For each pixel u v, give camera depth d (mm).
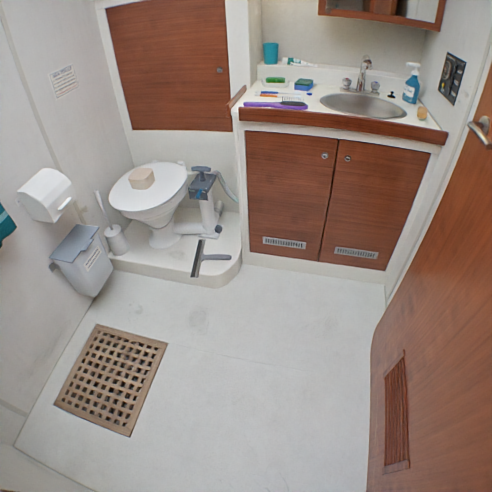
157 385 1136
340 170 1078
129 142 1531
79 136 1167
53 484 659
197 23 1034
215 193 1664
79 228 1218
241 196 1276
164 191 1265
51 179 963
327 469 892
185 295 1456
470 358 476
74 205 1217
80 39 1010
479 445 375
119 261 1507
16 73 779
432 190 974
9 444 891
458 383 497
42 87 906
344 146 1006
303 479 874
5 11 652
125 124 1452
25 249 981
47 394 1081
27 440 932
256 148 1095
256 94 1109
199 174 1413
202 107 1310
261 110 958
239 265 1537
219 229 1559
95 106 1220
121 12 1032
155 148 1528
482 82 621
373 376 1076
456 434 452
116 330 1318
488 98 474
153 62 1186
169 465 916
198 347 1258
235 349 1249
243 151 1117
